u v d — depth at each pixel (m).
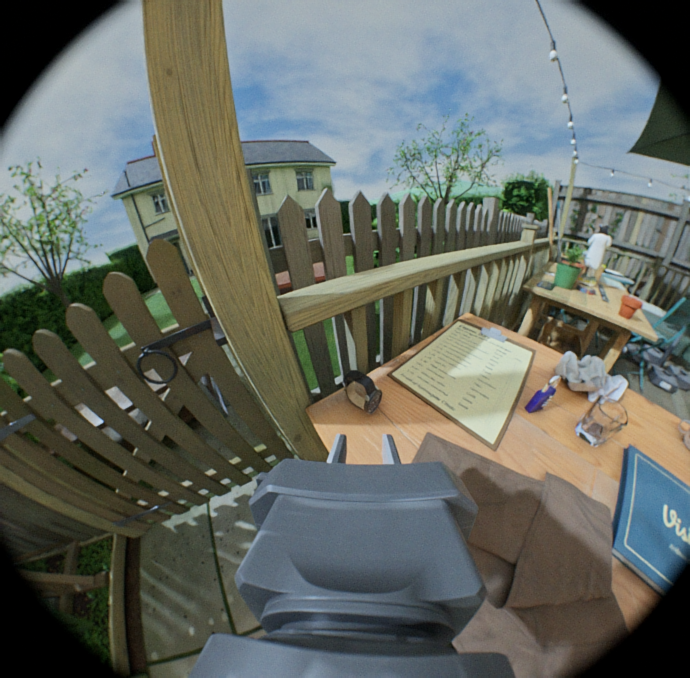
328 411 0.308
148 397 0.368
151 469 0.433
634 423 0.158
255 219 0.166
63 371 0.216
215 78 0.079
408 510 0.062
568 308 0.651
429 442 0.241
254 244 0.174
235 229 0.157
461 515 0.065
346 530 0.055
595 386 0.220
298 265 0.522
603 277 0.854
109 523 0.361
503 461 0.196
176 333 0.351
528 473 0.174
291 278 0.529
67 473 0.244
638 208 1.061
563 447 0.183
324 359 0.738
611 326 0.496
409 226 0.682
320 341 0.689
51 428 0.210
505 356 0.358
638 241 1.223
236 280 0.179
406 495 0.068
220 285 0.172
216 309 0.180
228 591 0.384
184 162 0.105
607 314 0.449
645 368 0.833
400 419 0.281
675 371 0.593
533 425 0.225
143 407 0.366
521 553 0.105
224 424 0.541
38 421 0.181
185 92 0.075
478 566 0.109
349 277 0.324
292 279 0.531
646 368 0.830
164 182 0.233
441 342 0.427
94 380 0.278
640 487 0.088
